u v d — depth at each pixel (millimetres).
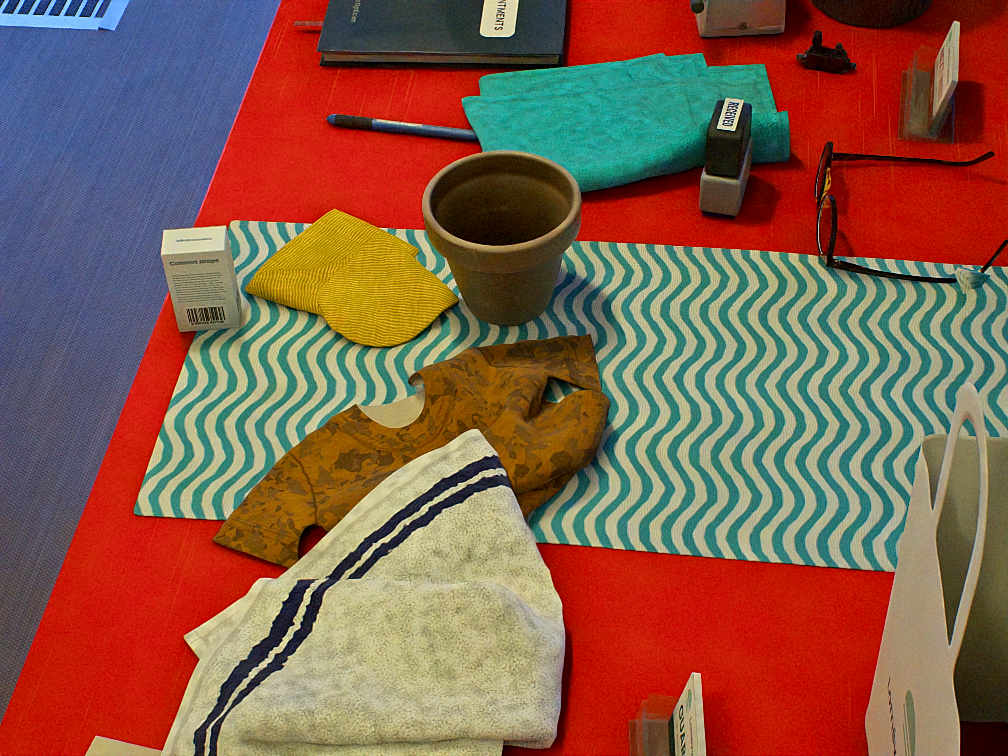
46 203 2842
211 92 3041
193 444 1223
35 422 2494
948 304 1295
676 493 1175
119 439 1231
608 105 1457
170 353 1290
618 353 1271
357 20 1554
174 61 3111
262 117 1490
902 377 1244
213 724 1019
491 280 1242
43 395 2532
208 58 3114
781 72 1508
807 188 1397
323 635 1071
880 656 986
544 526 1159
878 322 1284
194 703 1051
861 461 1189
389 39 1531
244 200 1413
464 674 1037
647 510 1166
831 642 1086
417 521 1115
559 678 1050
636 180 1394
